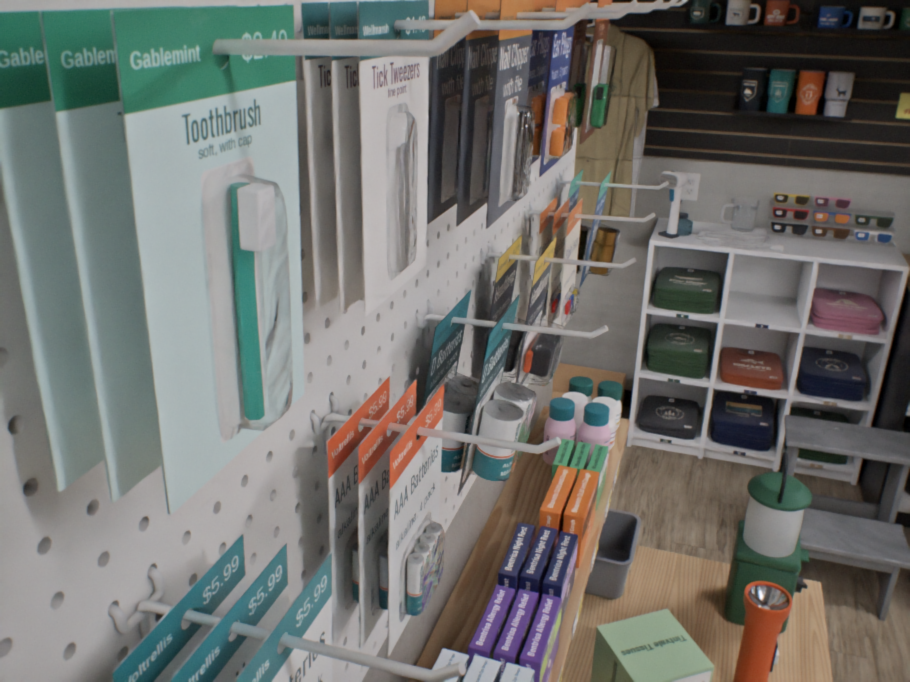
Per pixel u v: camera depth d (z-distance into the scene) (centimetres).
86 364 27.3
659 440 348.6
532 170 97.1
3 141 22.5
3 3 24.8
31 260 24.2
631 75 302.4
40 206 24.2
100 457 28.8
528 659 79.0
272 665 32.7
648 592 136.6
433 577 53.5
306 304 46.6
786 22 296.9
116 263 24.6
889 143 310.6
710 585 138.4
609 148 317.3
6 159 22.7
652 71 299.7
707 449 345.2
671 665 105.5
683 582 139.0
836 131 313.7
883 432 267.9
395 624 50.9
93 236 23.5
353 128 40.3
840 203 316.9
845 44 301.7
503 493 117.4
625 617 131.1
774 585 112.7
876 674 237.0
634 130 310.8
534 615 87.3
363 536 48.2
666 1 315.1
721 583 138.9
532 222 101.1
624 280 364.9
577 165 323.0
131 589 34.8
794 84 312.1
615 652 107.4
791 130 318.5
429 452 51.8
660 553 146.1
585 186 326.3
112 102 23.3
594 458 114.3
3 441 27.1
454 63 57.7
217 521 40.7
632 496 319.3
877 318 304.5
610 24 300.1
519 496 116.8
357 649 62.4
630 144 313.6
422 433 48.6
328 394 51.1
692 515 308.2
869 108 307.1
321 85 39.4
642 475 333.2
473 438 47.7
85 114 22.4
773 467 337.1
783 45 308.2
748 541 126.2
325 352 49.9
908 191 315.3
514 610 85.1
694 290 322.7
